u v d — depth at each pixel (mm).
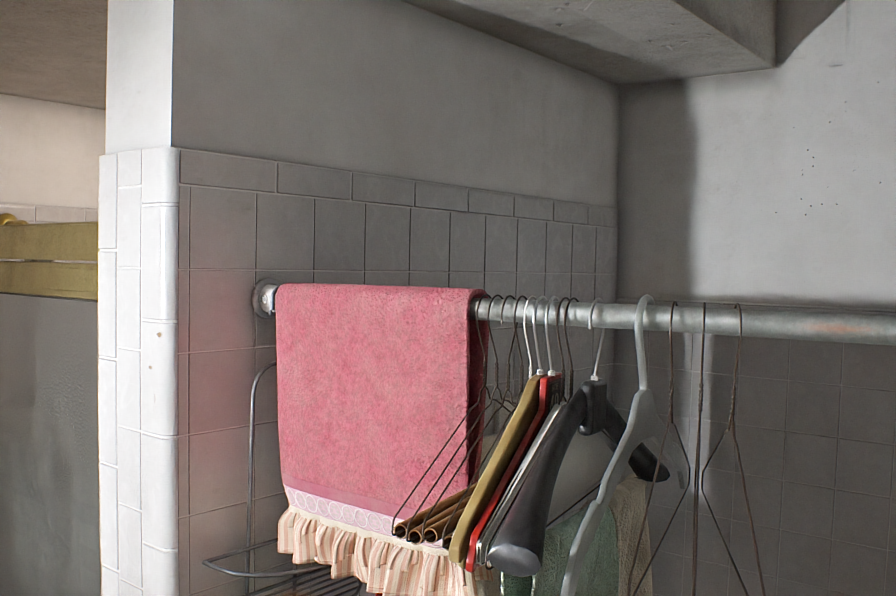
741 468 717
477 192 1579
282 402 1150
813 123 1749
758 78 1819
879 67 1664
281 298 1142
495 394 1657
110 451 1165
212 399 1131
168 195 1067
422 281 1465
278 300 1146
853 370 1704
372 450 1040
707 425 1904
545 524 697
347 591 1207
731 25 1575
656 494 1987
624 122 2025
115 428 1155
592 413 844
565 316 863
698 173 1912
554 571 747
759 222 1828
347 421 1067
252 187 1167
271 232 1198
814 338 724
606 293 2000
